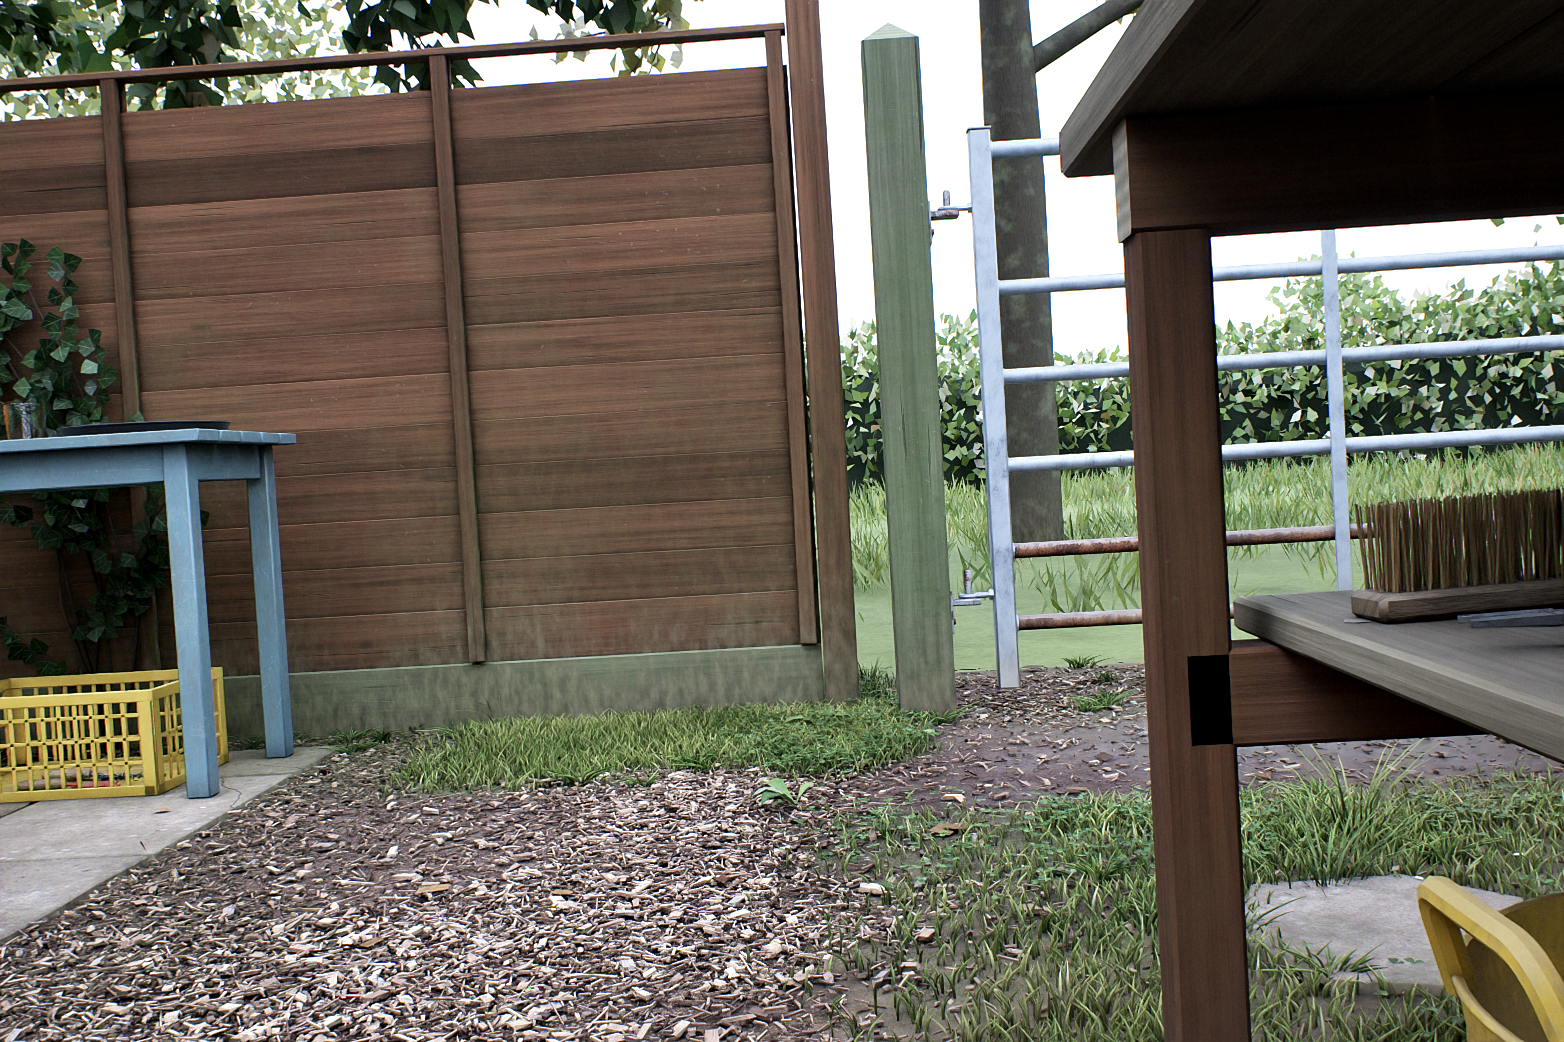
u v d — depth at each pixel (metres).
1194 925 0.895
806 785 2.412
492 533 3.317
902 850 2.042
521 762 2.863
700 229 3.273
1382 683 0.711
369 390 3.312
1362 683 0.886
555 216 3.288
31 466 2.734
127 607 3.310
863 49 3.063
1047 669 3.740
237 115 3.302
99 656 3.363
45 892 2.122
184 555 2.718
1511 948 0.615
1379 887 1.758
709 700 3.302
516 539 3.316
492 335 3.299
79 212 3.324
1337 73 0.810
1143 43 0.781
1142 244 0.882
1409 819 1.992
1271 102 0.870
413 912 1.923
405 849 2.284
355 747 3.246
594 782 2.656
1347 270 3.086
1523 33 0.760
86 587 3.356
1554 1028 0.598
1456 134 0.873
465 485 3.294
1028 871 1.902
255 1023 1.546
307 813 2.562
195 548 2.730
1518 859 1.869
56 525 3.319
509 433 3.307
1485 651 0.676
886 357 3.084
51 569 3.362
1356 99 0.875
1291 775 2.414
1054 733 2.889
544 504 3.312
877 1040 1.417
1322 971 1.464
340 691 3.336
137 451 2.725
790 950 1.682
